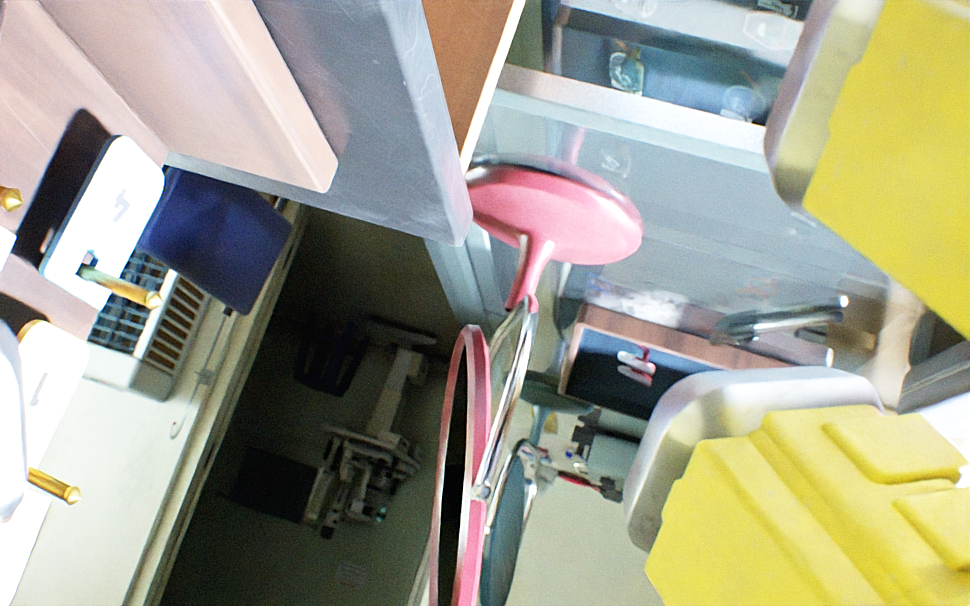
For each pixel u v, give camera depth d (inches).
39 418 11.98
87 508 132.12
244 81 11.25
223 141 13.55
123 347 123.44
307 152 13.19
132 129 13.41
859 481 2.31
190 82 11.81
